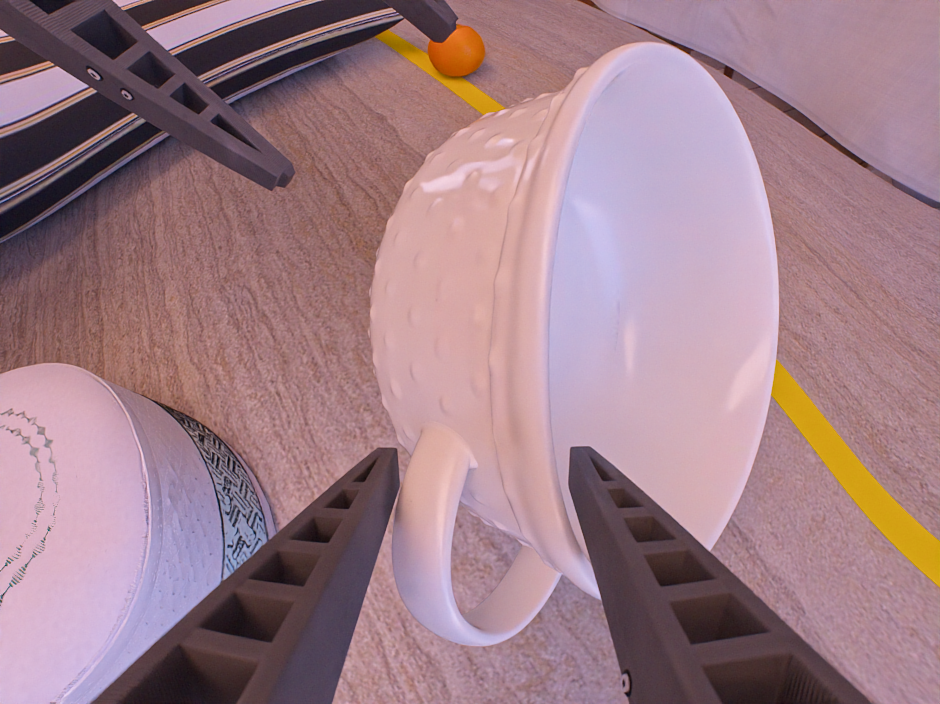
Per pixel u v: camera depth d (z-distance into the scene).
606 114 0.123
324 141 0.352
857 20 0.291
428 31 0.112
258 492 0.203
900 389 0.212
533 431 0.066
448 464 0.087
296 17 0.343
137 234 0.319
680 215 0.156
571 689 0.159
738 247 0.148
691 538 0.059
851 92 0.310
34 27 0.065
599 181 0.162
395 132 0.350
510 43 0.431
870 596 0.162
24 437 0.138
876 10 0.281
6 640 0.105
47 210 0.317
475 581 0.187
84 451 0.137
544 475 0.067
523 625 0.097
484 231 0.081
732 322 0.156
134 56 0.071
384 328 0.102
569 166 0.065
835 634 0.157
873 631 0.156
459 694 0.162
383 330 0.103
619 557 0.058
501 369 0.070
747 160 0.127
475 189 0.086
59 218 0.350
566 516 0.072
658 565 0.057
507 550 0.193
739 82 1.812
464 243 0.084
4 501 0.125
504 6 0.497
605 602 0.063
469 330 0.081
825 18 0.306
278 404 0.235
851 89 0.309
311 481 0.213
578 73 0.078
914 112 0.280
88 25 0.067
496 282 0.070
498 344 0.071
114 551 0.120
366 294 0.268
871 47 0.288
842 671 0.150
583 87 0.069
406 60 0.421
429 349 0.090
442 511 0.083
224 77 0.339
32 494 0.127
